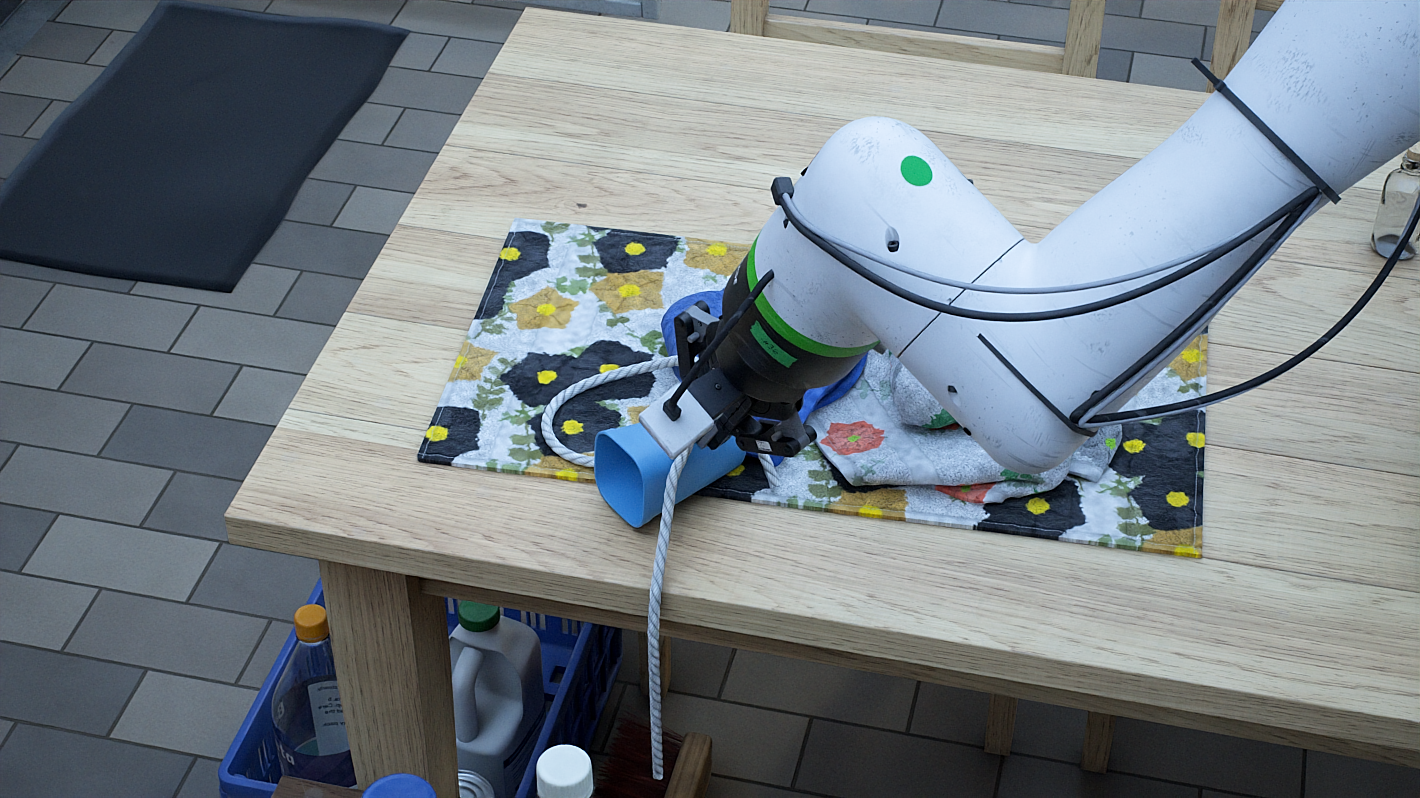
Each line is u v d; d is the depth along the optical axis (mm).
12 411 2838
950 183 1309
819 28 2354
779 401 1488
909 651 1562
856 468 1648
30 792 2366
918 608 1569
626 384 1749
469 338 1792
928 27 3556
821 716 2449
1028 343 1282
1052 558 1607
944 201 1299
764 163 1989
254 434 2805
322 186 3218
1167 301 1267
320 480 1670
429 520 1637
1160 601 1574
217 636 2539
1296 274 1865
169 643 2531
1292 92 1236
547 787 1451
